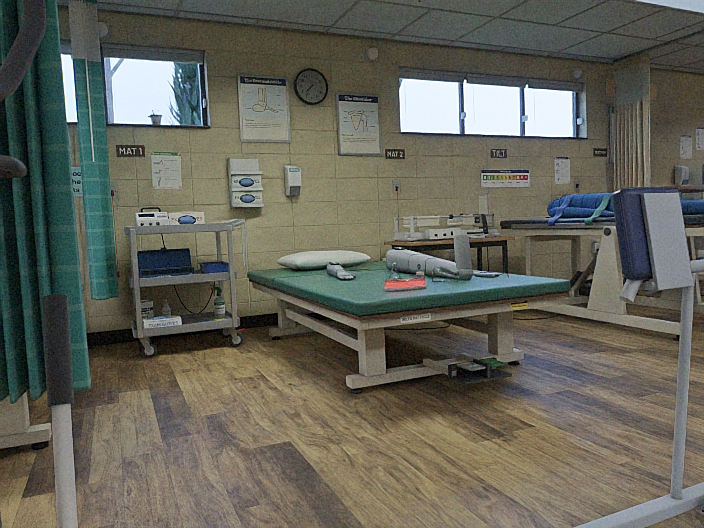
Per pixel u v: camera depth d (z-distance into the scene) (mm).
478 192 5461
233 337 3891
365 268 4038
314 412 2487
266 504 1682
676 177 6562
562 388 2679
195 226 3715
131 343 4175
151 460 2037
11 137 1426
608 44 5363
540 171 5760
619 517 1313
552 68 5746
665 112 6463
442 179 5286
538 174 5751
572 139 5910
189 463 1998
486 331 3189
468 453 1987
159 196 4270
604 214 4194
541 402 2493
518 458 1928
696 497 1393
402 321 2525
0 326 1516
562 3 4272
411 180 5151
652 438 2045
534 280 2904
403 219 4844
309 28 4603
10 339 1467
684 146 6626
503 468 1857
